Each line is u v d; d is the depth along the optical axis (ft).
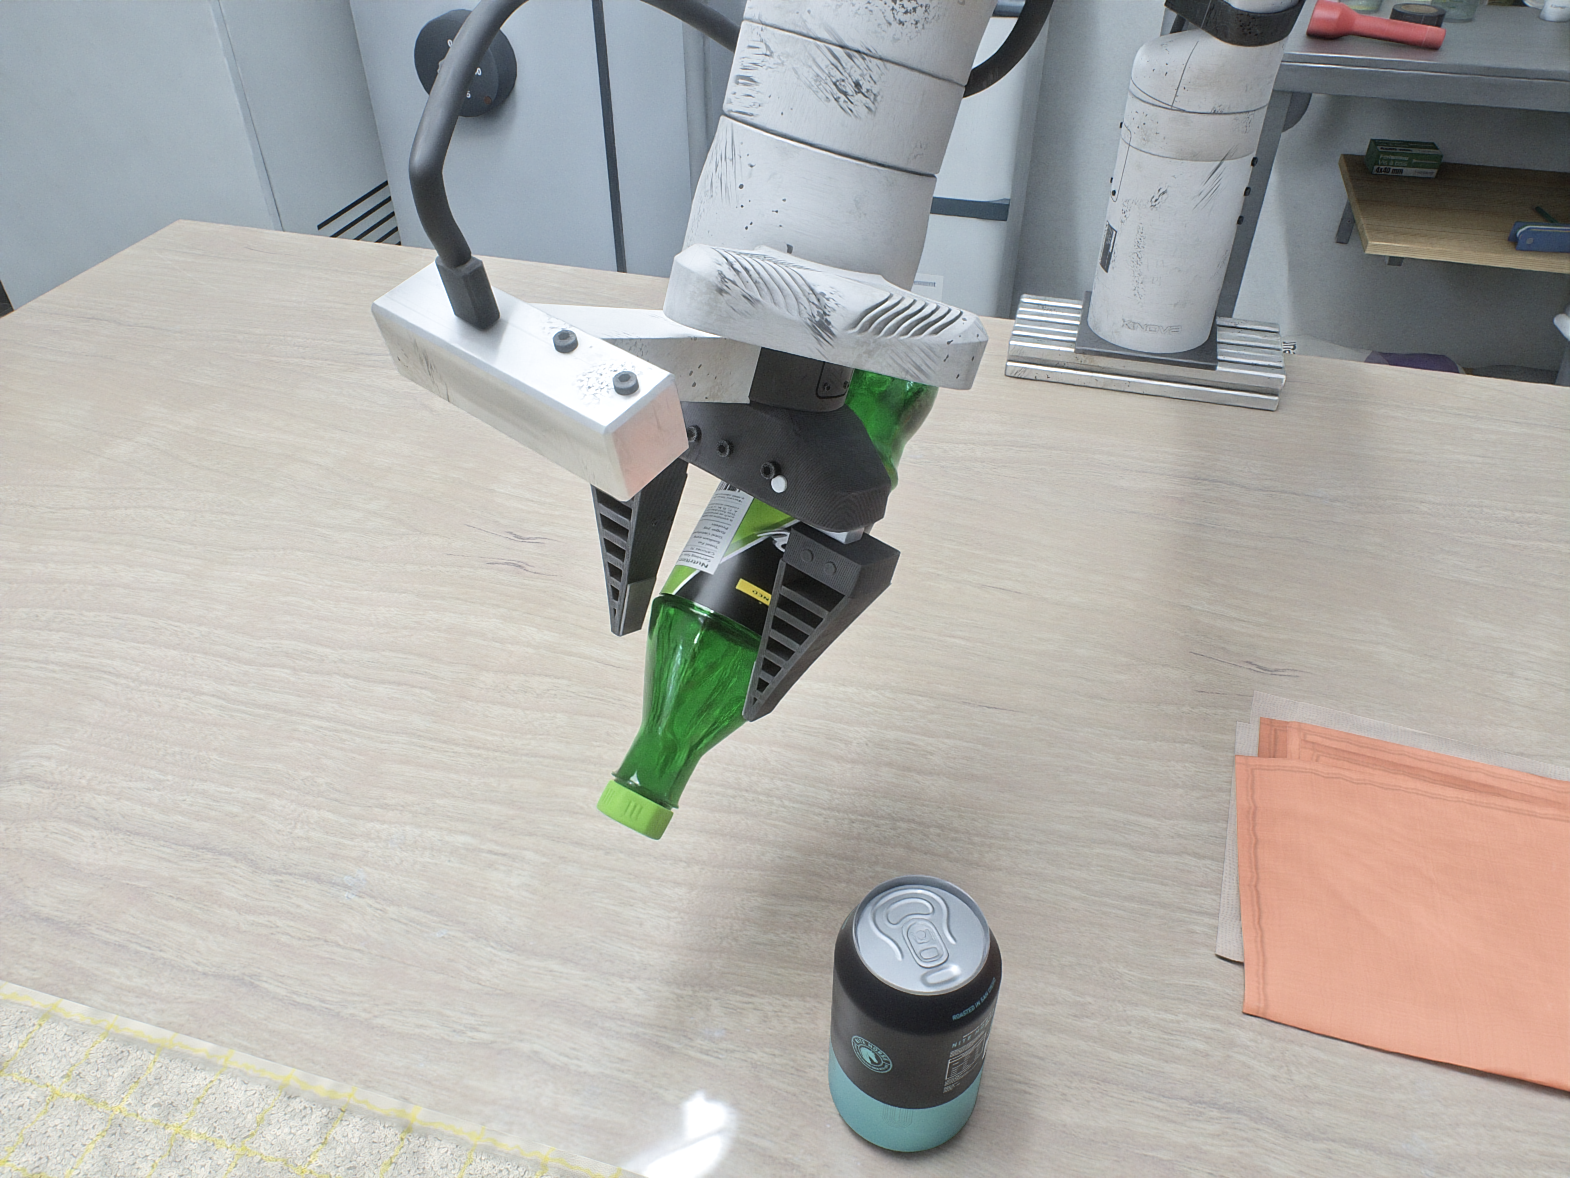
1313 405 2.841
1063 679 2.078
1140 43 6.241
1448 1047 1.501
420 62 4.887
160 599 2.253
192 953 1.638
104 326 3.173
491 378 0.930
